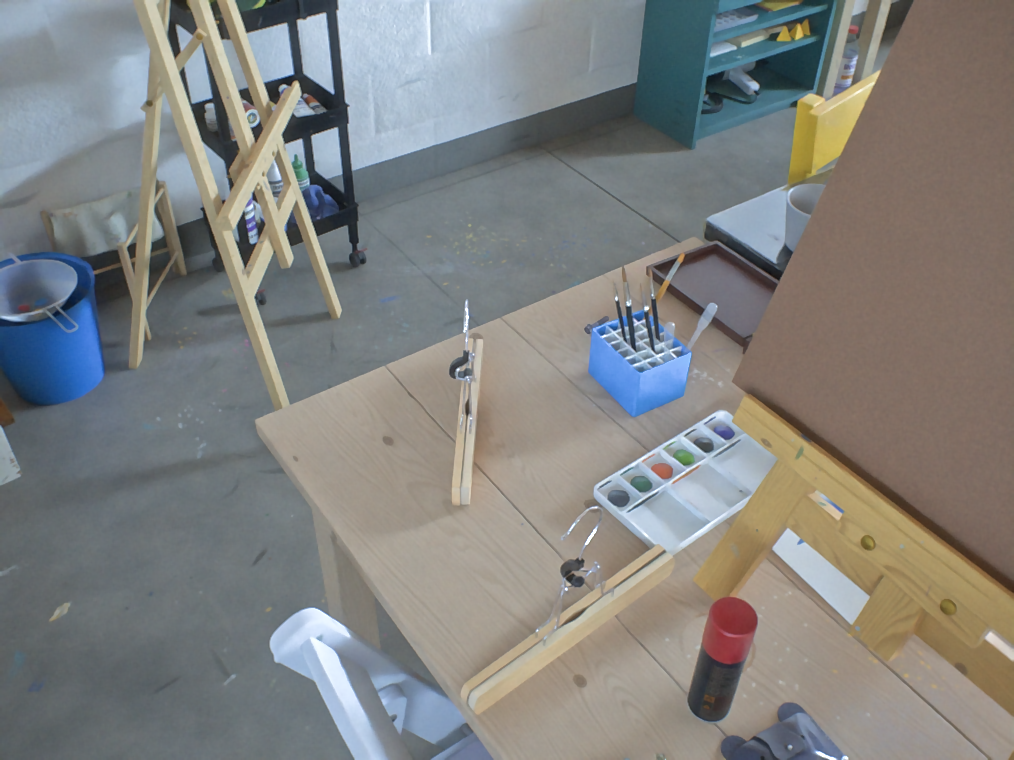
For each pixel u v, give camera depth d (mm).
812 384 926
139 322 2338
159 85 1922
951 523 839
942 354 831
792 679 1002
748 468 1212
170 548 2030
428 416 1275
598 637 1034
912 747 949
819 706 980
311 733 1735
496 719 962
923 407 848
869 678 1004
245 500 2131
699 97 3188
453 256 2825
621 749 942
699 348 1390
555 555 1113
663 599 1071
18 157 2357
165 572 1985
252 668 1828
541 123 3281
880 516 856
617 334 1300
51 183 2436
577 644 1027
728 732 957
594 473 1207
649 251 2865
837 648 1030
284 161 2266
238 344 2517
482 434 1253
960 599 810
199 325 2570
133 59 2388
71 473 2178
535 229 2938
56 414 2314
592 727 958
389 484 1187
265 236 2143
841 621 1055
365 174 2980
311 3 2261
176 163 2601
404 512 1155
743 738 951
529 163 3226
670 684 995
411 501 1168
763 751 929
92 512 2096
